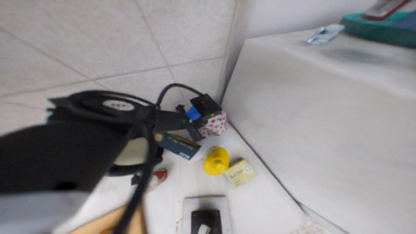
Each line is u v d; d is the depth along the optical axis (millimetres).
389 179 90
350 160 109
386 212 104
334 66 88
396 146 78
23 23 83
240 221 227
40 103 153
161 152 318
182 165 306
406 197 86
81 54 115
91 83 152
